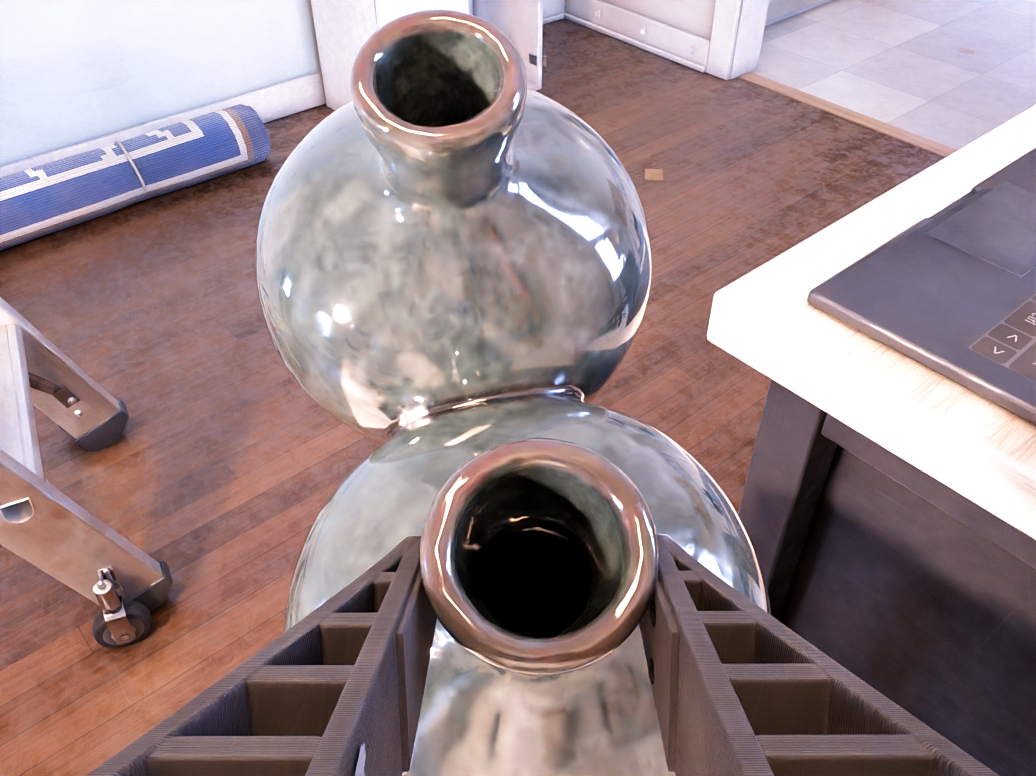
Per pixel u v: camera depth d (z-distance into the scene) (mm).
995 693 598
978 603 575
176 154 2163
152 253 2026
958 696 625
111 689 1218
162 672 1238
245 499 1475
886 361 492
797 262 565
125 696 1211
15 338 1326
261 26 2389
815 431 557
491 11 2704
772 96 2669
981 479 453
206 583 1349
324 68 2525
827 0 3281
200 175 2223
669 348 1773
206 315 1852
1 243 1994
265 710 101
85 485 1498
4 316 1344
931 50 2941
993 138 695
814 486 611
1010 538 486
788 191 2242
